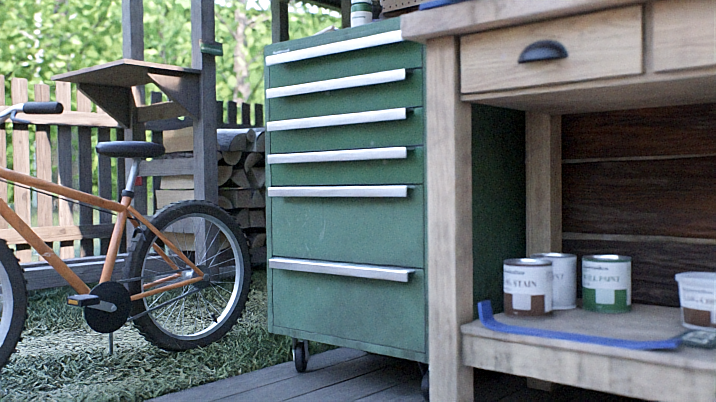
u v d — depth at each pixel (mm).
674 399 1202
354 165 1769
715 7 1131
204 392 1849
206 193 3622
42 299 3149
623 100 1502
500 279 1858
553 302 1652
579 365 1314
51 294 3227
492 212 1824
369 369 2060
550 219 1802
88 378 1988
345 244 1798
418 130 1634
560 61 1309
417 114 1635
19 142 3869
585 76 1278
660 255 1758
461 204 1481
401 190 1630
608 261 1592
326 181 1836
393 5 2259
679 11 1168
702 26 1145
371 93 1726
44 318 2841
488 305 1461
